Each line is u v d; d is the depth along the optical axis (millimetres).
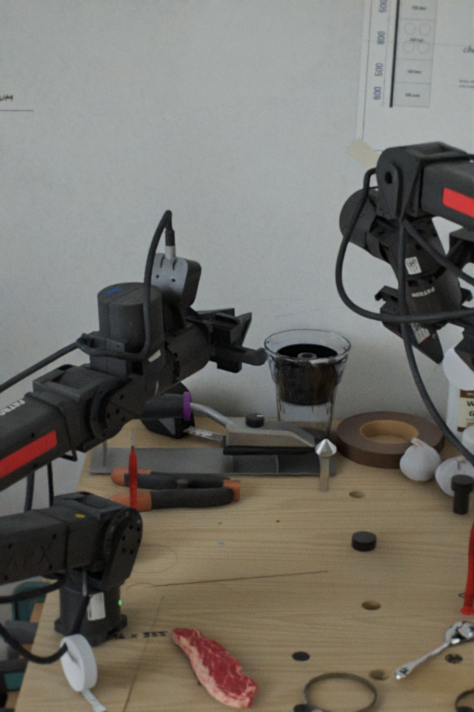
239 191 1867
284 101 1824
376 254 1479
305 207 1873
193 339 1448
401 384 1959
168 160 1854
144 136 1843
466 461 1833
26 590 1655
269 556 1594
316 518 1681
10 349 1949
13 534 1282
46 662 1303
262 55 1804
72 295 1921
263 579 1547
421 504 1718
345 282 1908
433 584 1540
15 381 1390
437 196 1377
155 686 1353
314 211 1875
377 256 1482
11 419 1276
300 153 1848
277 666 1389
